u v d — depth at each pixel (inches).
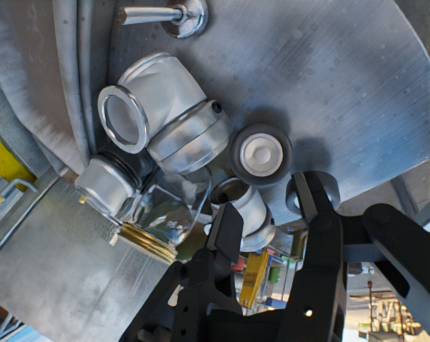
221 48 4.63
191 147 4.48
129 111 4.94
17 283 11.17
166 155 4.68
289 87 4.78
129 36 5.07
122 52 5.69
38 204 17.32
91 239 19.45
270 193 8.98
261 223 7.78
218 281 3.02
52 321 11.28
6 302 9.36
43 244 15.44
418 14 11.42
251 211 7.27
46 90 8.42
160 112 4.10
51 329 10.70
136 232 5.72
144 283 19.87
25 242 14.09
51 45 5.38
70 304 13.59
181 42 4.84
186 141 4.41
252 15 3.57
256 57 4.48
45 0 3.57
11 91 7.40
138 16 2.36
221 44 4.53
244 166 5.96
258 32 3.89
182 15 3.56
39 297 11.93
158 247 5.71
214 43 4.57
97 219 21.25
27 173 17.59
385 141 4.32
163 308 2.50
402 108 3.31
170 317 2.50
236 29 4.03
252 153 5.87
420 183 30.66
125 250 21.11
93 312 14.51
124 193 8.30
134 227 5.85
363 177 5.79
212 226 4.09
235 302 2.53
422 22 11.77
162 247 5.82
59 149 10.81
